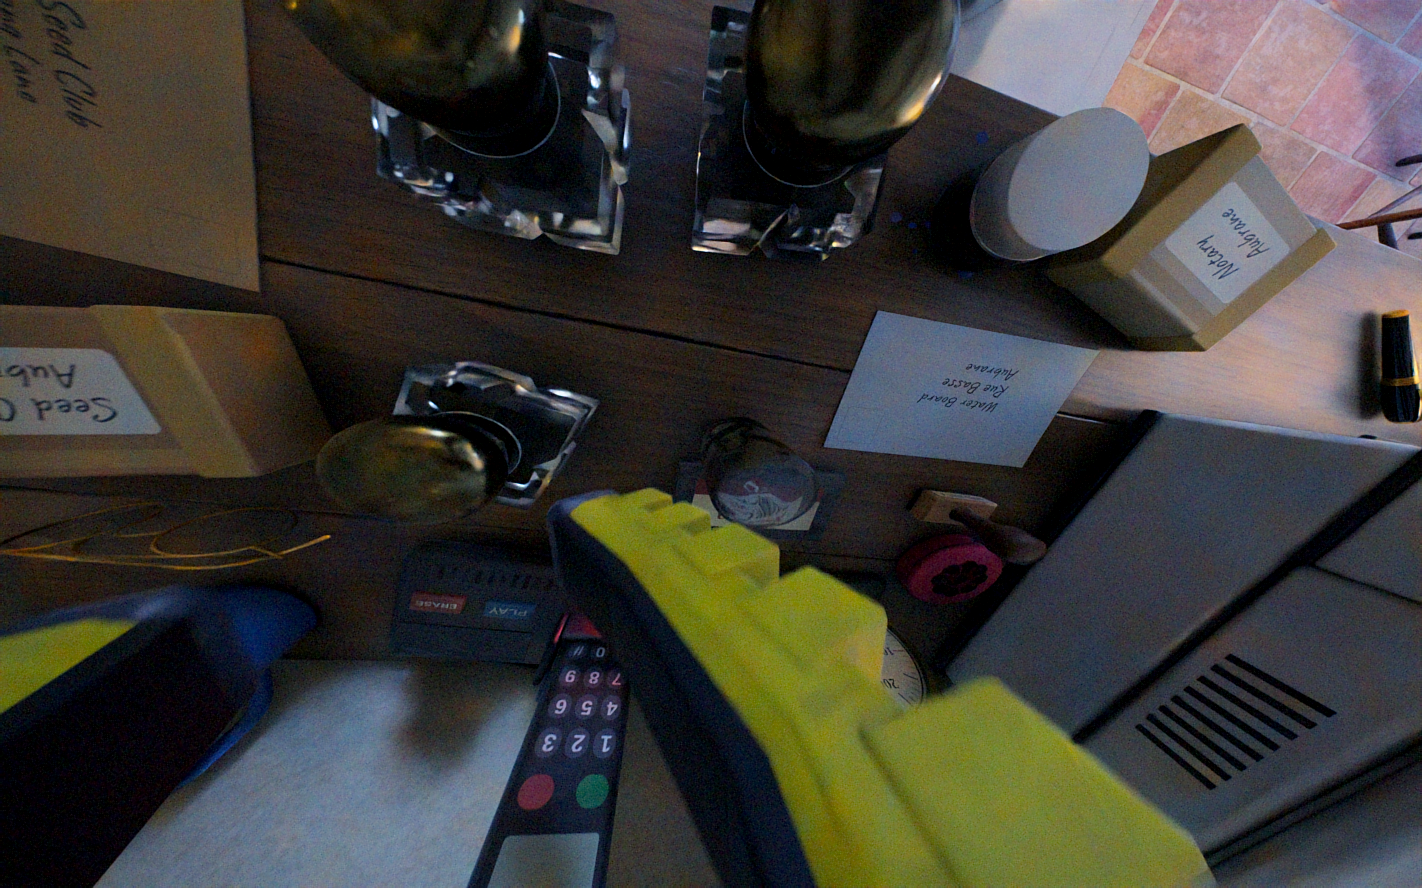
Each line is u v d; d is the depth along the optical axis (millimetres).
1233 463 190
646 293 171
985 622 294
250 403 145
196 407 134
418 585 198
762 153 106
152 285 148
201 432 138
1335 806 146
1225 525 188
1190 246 163
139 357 125
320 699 234
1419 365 249
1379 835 135
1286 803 155
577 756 153
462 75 72
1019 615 270
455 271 158
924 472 238
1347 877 140
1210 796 171
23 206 133
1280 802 155
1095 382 223
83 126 126
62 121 125
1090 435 241
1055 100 264
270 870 164
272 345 154
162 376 129
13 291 144
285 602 213
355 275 156
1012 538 190
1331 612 154
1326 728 149
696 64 139
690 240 164
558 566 59
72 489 179
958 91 152
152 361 126
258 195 140
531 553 218
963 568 251
